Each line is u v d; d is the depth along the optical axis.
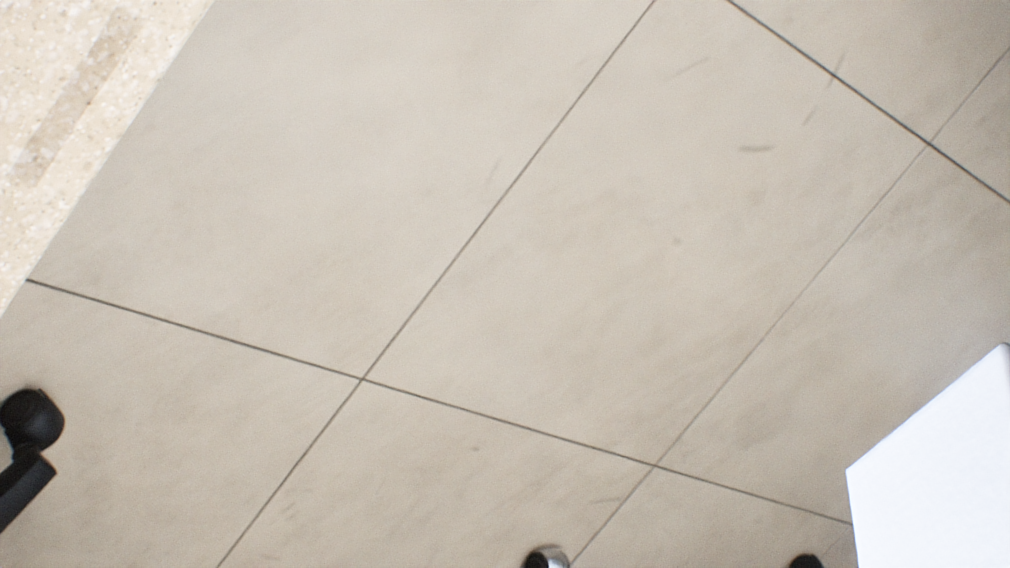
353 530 2.021
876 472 0.078
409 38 1.564
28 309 1.538
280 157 1.577
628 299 2.005
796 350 2.278
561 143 1.766
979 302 2.457
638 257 1.962
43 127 0.491
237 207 1.590
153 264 1.582
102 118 0.500
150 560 1.861
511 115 1.700
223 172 1.553
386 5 1.524
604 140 1.798
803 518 2.613
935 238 2.277
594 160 1.810
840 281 2.222
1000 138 2.199
